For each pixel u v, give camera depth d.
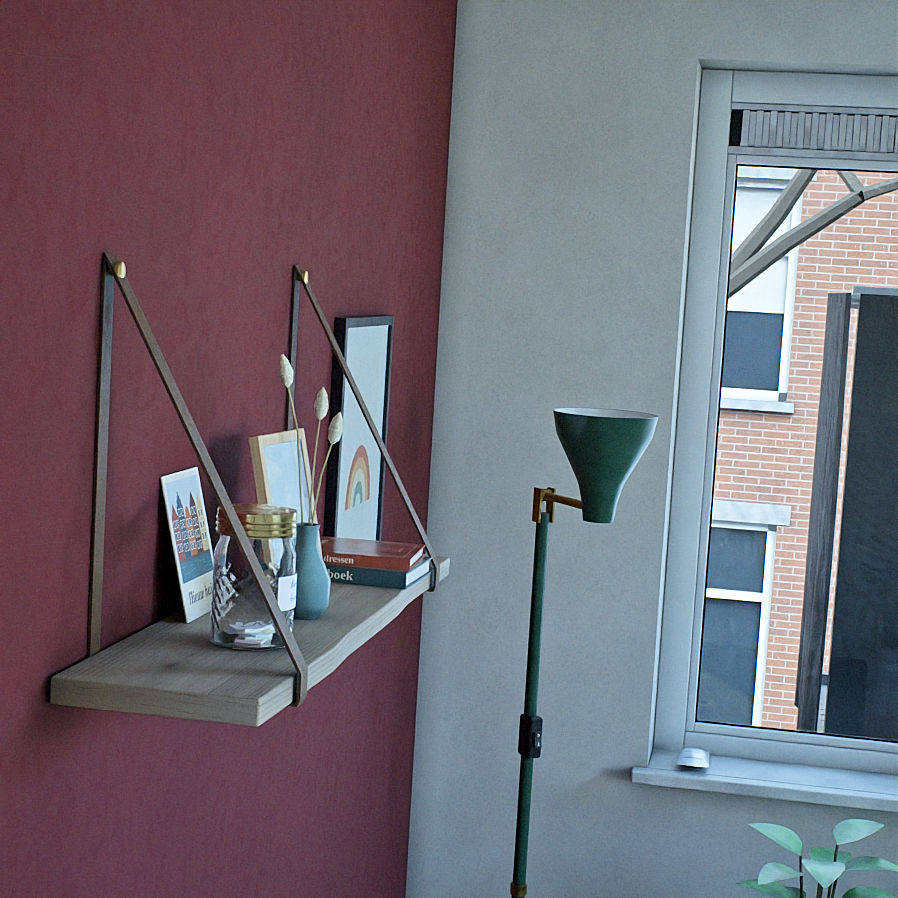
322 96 2.165
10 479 1.360
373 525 2.585
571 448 2.626
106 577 1.575
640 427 2.598
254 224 1.930
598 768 3.025
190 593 1.718
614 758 3.018
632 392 2.957
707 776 2.972
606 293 2.951
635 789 3.016
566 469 2.991
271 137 1.968
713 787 2.954
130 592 1.638
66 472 1.467
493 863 3.077
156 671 1.495
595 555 2.994
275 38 1.954
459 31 2.961
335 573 1.970
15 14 1.305
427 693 3.074
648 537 2.973
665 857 3.016
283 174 2.025
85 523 1.517
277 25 1.957
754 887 2.813
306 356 2.185
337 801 2.537
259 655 1.580
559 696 3.028
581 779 3.033
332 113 2.218
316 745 2.388
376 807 2.810
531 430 2.996
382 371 2.563
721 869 2.999
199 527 1.772
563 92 2.936
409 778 3.066
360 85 2.348
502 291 2.985
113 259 1.517
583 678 3.017
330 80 2.196
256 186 1.927
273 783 2.185
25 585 1.403
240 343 1.913
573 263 2.957
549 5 2.927
